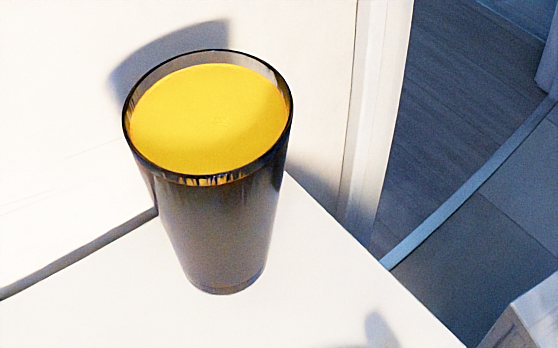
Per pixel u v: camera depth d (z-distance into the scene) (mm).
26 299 398
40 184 385
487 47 1415
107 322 372
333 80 496
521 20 1451
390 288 341
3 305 397
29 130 359
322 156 550
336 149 559
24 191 381
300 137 512
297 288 361
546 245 945
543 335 358
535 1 1494
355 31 480
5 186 371
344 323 331
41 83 347
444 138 1238
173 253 406
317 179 568
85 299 390
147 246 416
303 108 492
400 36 497
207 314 362
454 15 1542
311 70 472
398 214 1124
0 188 370
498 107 1256
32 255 415
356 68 494
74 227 421
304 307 348
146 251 412
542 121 1180
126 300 383
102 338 363
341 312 338
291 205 415
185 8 374
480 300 913
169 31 376
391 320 323
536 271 912
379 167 605
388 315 326
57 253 427
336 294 349
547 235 961
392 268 1032
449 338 299
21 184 377
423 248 1044
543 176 1070
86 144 387
